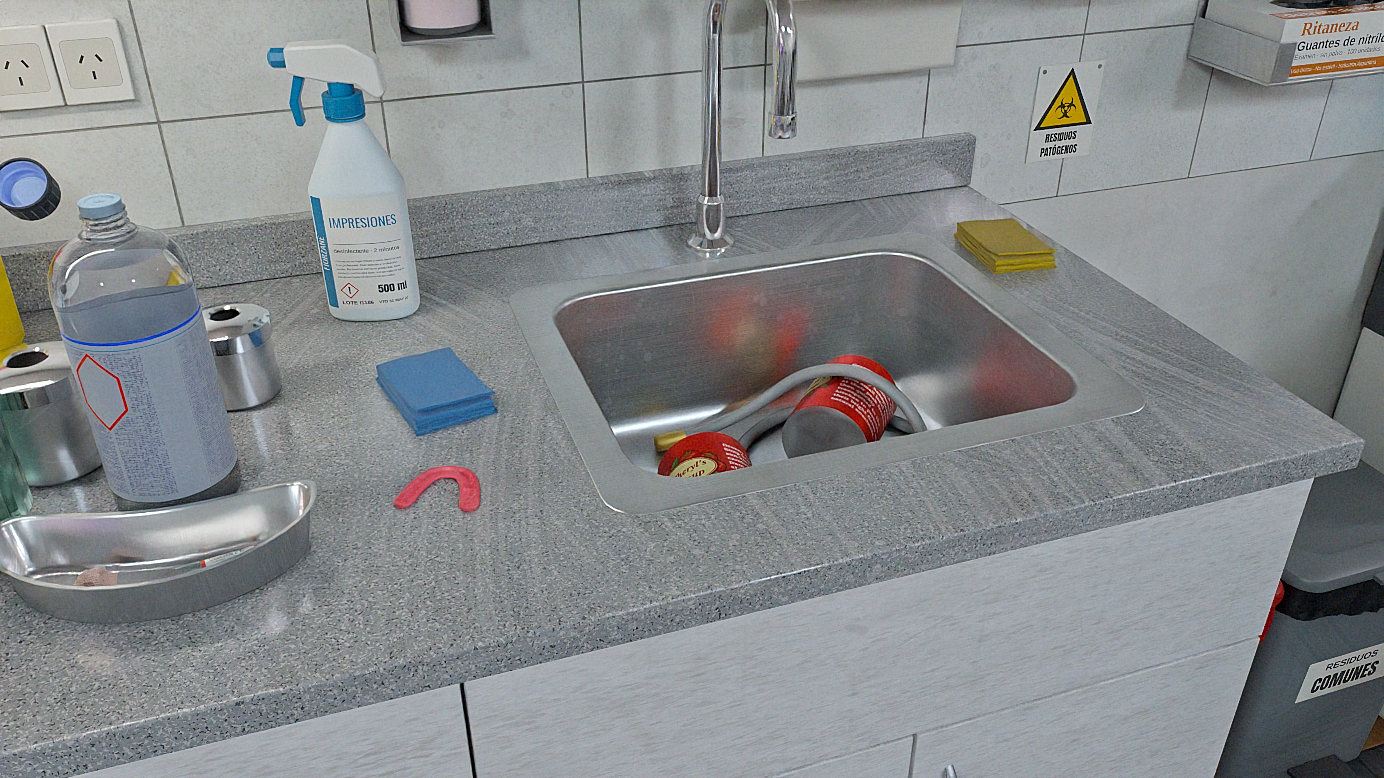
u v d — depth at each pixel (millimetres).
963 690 922
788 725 871
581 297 1106
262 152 1094
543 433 895
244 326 897
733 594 743
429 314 1071
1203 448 876
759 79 1227
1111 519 833
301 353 1006
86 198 713
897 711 907
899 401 1111
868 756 923
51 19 983
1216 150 1486
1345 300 1723
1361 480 1642
